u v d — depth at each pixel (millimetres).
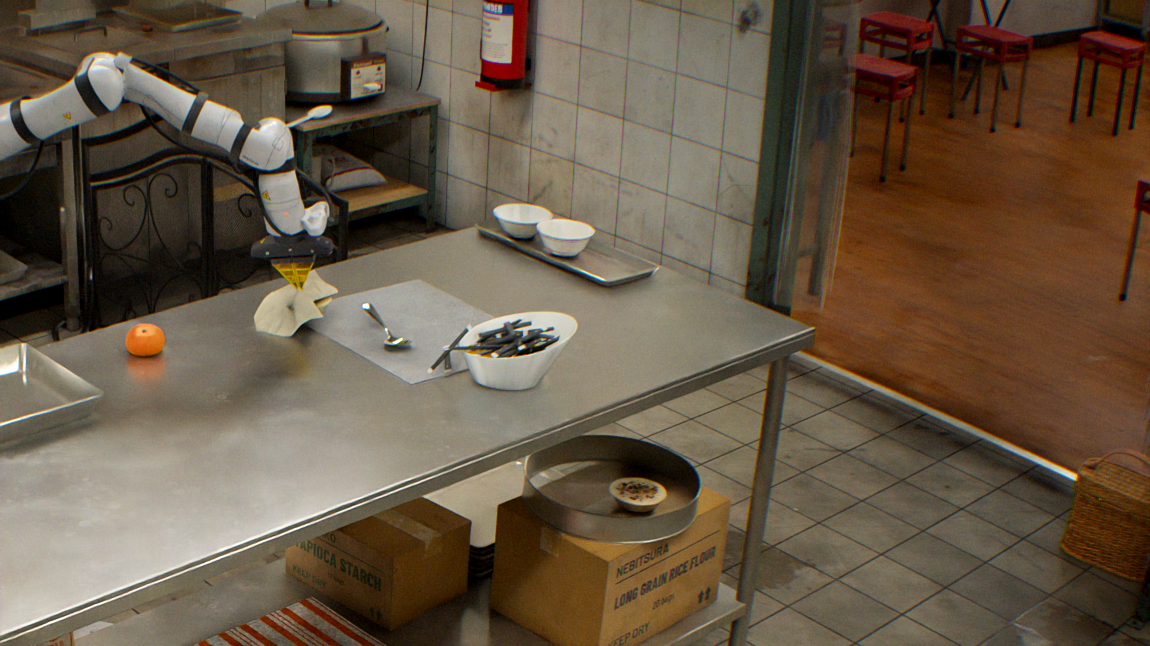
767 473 3325
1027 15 9149
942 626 3766
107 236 5006
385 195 5919
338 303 3242
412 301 3250
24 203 5371
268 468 2664
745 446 4557
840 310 5435
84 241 5155
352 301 3251
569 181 5506
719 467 4450
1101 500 3911
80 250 5189
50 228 5287
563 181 5528
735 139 4880
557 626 3334
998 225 6287
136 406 2864
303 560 3545
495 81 5391
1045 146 7370
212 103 2910
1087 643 3691
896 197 6533
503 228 3560
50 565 2420
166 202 4791
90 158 5036
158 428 2791
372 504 2603
